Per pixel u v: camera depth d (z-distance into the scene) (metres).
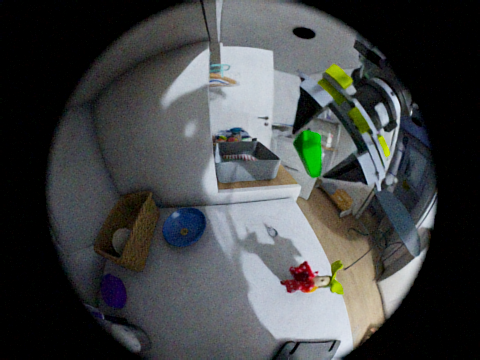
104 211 0.166
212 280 0.155
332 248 0.884
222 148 0.492
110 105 0.087
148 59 0.062
